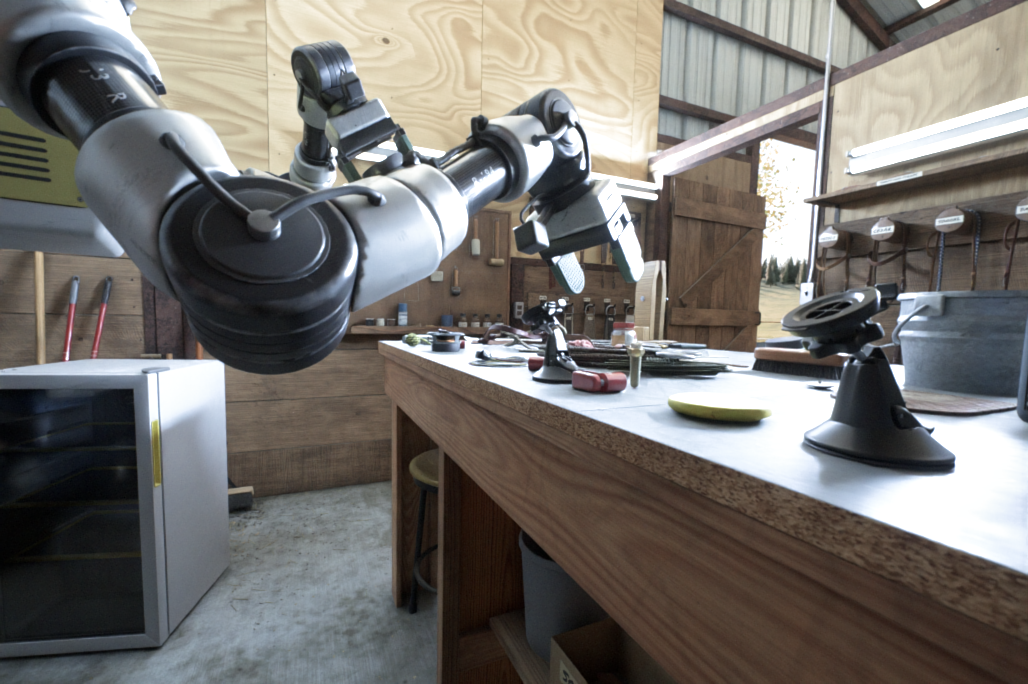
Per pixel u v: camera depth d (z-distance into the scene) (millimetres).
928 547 180
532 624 953
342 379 2589
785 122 2392
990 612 164
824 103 2197
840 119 2149
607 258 3278
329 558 1858
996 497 226
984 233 1683
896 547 190
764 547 247
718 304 3544
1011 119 1567
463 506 1026
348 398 2612
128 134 234
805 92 2294
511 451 597
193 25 2171
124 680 1223
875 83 2016
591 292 3245
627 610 383
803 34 4027
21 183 397
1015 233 1567
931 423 397
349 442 2648
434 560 1646
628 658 879
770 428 366
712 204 3393
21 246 515
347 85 584
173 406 1387
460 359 925
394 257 285
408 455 1594
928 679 196
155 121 241
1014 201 1610
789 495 232
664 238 3276
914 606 186
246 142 2300
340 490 2579
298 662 1298
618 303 3327
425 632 1432
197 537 1533
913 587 185
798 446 314
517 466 581
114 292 2132
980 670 181
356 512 2298
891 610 193
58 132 283
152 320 2197
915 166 1888
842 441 291
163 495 1344
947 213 1695
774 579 261
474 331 2776
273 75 2324
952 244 1766
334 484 2619
